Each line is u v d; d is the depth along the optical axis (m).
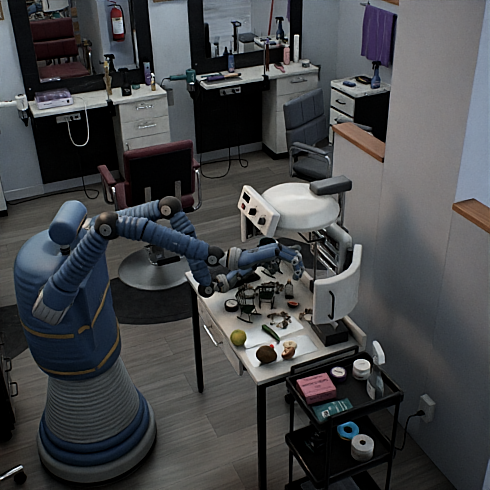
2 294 4.674
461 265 2.792
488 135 2.645
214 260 2.515
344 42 6.393
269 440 3.496
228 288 3.125
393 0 5.557
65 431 3.189
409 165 2.968
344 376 2.698
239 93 6.107
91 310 2.901
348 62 6.407
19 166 5.794
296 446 2.838
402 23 2.790
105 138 5.966
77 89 5.662
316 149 4.809
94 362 2.980
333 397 2.632
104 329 3.053
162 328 4.311
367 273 3.527
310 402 2.605
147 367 3.997
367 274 3.530
